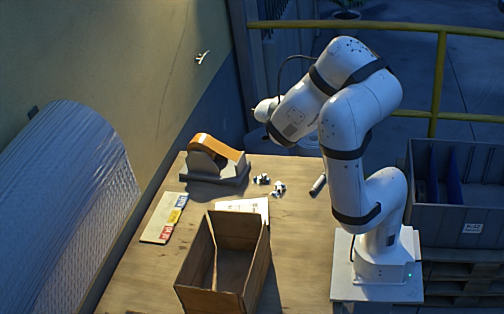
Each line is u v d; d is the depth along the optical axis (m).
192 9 1.479
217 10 1.724
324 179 1.256
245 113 2.218
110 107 1.038
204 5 1.584
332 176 0.706
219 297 0.833
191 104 1.537
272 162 1.346
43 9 0.754
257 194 1.242
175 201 1.253
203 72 1.627
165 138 1.352
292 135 0.851
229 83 1.939
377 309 1.017
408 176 1.648
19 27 0.695
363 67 0.684
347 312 1.812
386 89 0.677
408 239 0.918
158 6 1.232
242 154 1.276
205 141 1.263
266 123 0.887
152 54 1.227
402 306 1.786
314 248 1.063
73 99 0.889
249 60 1.955
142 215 1.229
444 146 1.693
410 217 1.473
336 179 0.701
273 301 0.957
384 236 0.851
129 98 1.124
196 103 1.581
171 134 1.393
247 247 1.065
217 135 1.825
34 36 0.741
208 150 1.261
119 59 1.058
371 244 0.885
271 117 0.876
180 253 1.103
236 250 1.084
